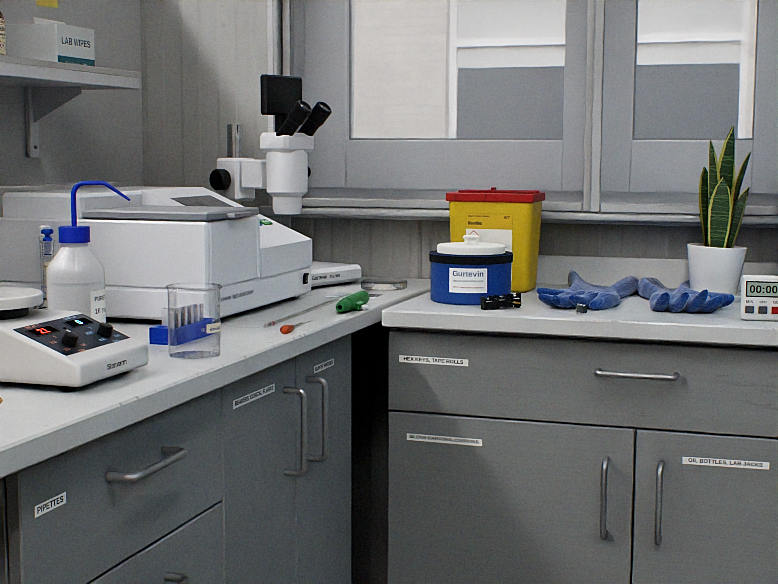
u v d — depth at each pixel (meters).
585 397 2.046
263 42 2.708
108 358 1.417
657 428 2.015
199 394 1.500
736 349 1.962
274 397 1.802
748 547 1.991
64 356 1.367
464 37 2.483
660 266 2.454
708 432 1.990
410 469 2.158
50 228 1.896
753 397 1.961
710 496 2.000
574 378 2.048
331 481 2.051
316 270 2.417
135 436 1.413
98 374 1.396
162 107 2.803
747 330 1.923
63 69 2.191
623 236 2.511
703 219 2.273
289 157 2.429
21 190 2.297
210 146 2.777
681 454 2.007
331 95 2.586
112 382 1.437
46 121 2.455
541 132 2.456
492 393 2.096
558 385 2.058
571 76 2.425
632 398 2.022
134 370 1.516
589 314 2.061
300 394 1.824
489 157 2.495
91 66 2.280
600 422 2.043
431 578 2.169
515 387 2.082
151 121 2.816
